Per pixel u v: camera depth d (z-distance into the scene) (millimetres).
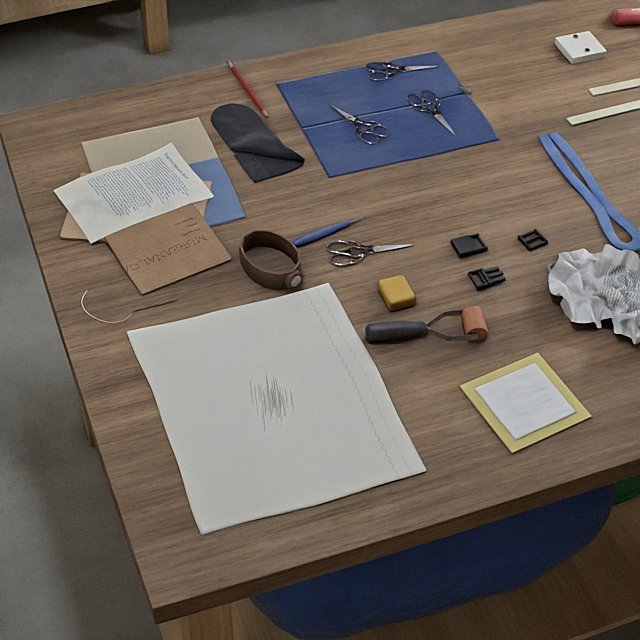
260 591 1631
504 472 1721
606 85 2286
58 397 2828
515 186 2104
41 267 1968
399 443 1750
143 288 1934
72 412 2800
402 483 1707
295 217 2047
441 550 2044
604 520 2182
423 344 1872
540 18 2430
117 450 1737
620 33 2404
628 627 2460
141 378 1822
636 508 2383
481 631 2208
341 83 2279
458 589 2099
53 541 2577
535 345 1873
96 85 3576
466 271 1972
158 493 1691
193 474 1710
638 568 2295
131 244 1988
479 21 2418
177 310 1910
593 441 1757
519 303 1929
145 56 3668
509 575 2113
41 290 3044
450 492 1698
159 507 1676
